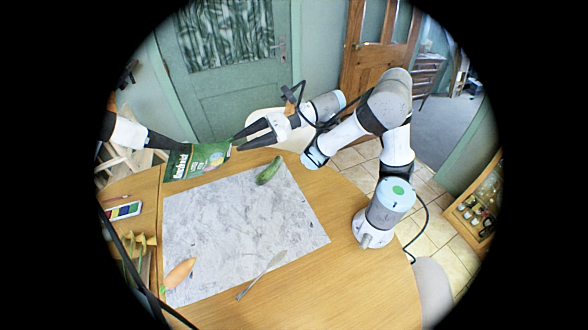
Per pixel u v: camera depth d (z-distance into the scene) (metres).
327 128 0.506
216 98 1.252
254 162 0.760
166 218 0.579
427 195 1.521
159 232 0.544
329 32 1.241
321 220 0.579
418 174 1.689
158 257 0.490
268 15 1.005
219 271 0.473
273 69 1.275
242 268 0.480
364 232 0.500
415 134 2.133
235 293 0.437
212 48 1.011
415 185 1.599
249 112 1.442
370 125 0.324
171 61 0.958
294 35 1.155
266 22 1.034
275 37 1.126
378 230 0.470
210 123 1.360
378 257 0.497
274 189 0.662
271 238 0.539
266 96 1.411
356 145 1.982
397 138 0.414
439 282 0.431
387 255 0.500
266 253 0.509
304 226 0.564
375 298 0.426
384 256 0.498
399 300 0.418
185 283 0.446
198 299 0.421
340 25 1.232
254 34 1.049
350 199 0.632
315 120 0.478
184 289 0.435
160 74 0.962
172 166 0.384
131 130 0.229
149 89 0.997
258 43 1.106
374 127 0.324
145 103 1.038
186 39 0.910
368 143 2.006
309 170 0.727
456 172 1.417
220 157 0.474
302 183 0.682
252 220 0.579
